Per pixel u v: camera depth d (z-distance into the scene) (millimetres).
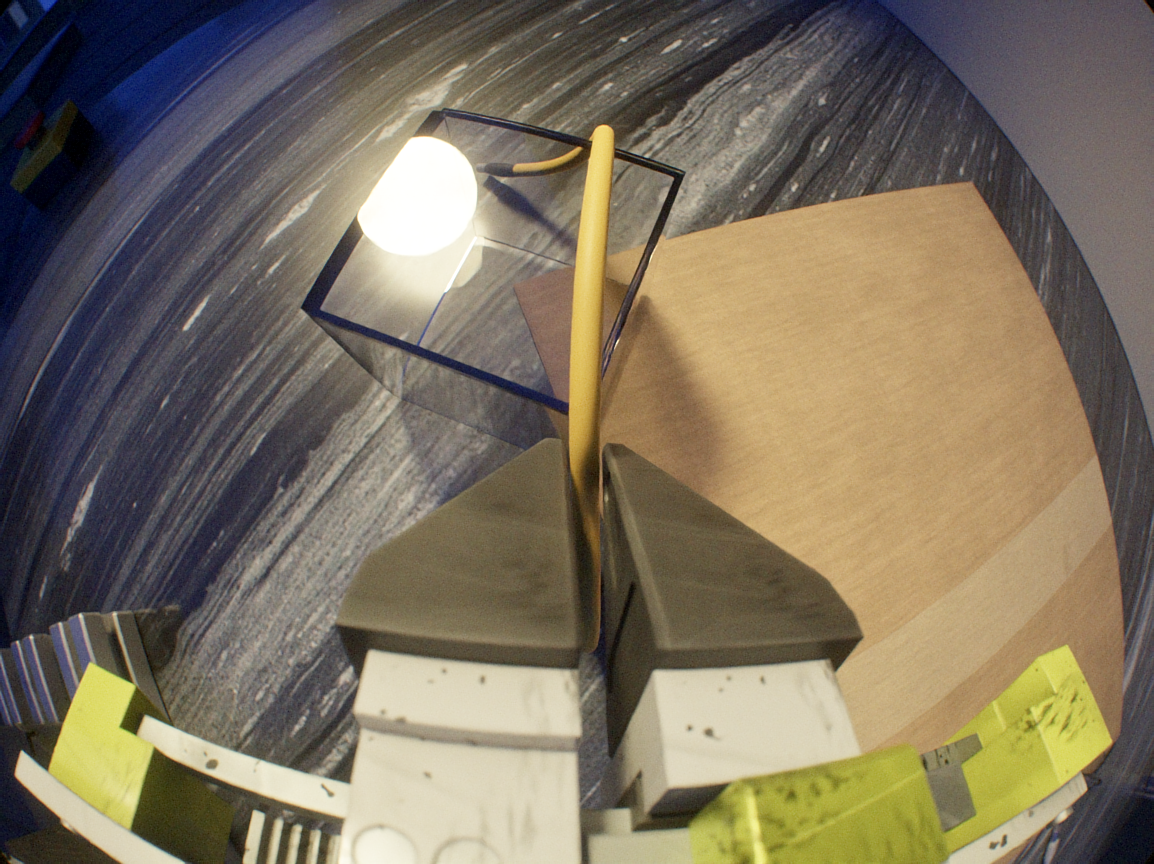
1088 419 203
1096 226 205
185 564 178
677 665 52
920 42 275
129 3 1791
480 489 80
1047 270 225
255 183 221
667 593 58
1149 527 188
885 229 217
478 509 74
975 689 168
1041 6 136
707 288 205
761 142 230
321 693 170
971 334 206
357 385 197
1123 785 138
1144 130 114
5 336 202
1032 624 174
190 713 163
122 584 174
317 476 189
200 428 192
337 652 174
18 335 202
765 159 227
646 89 236
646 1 259
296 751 163
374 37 249
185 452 189
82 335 201
